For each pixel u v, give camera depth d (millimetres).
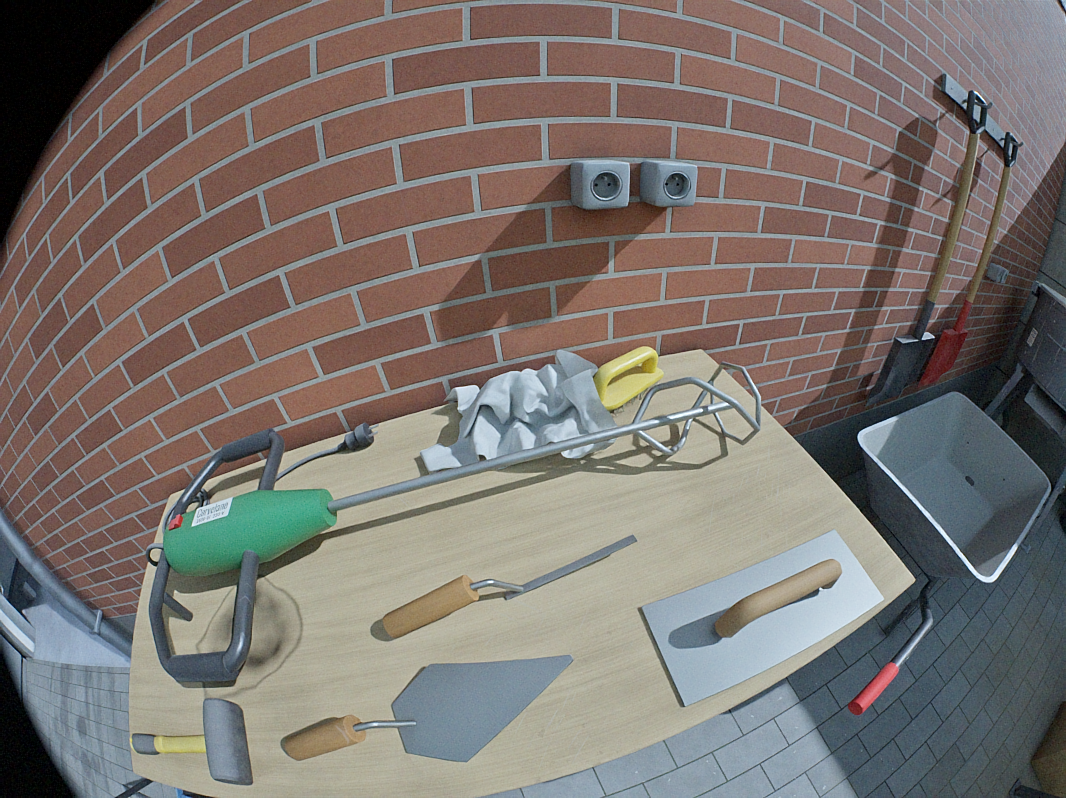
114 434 319
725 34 356
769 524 484
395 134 341
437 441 584
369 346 527
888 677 564
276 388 488
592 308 646
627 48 353
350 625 362
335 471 531
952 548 765
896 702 932
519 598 409
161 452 411
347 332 496
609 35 331
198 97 136
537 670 326
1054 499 1132
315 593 384
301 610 364
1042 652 884
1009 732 696
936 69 410
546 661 331
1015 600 1109
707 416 636
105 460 320
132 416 336
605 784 836
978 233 879
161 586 262
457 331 578
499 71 332
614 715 320
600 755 291
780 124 497
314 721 271
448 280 517
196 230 267
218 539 307
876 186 643
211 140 199
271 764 215
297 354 475
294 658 318
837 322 911
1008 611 1080
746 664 352
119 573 443
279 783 202
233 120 201
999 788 539
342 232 398
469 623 383
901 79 439
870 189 646
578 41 329
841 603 394
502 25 281
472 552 448
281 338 445
